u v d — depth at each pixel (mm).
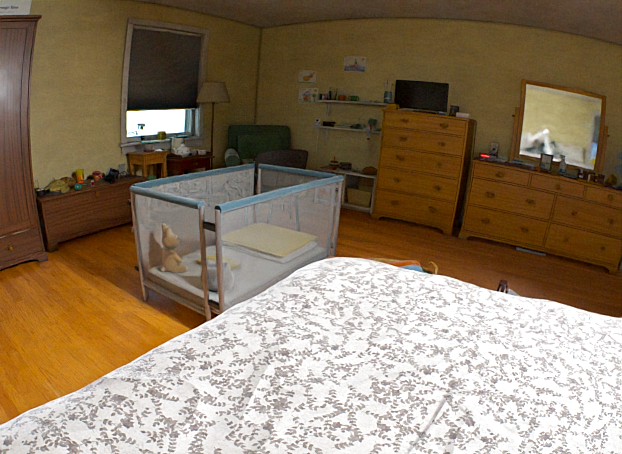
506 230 3031
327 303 564
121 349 1469
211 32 3654
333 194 2169
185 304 1691
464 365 404
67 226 2504
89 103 2771
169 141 3661
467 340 459
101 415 286
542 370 386
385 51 3594
